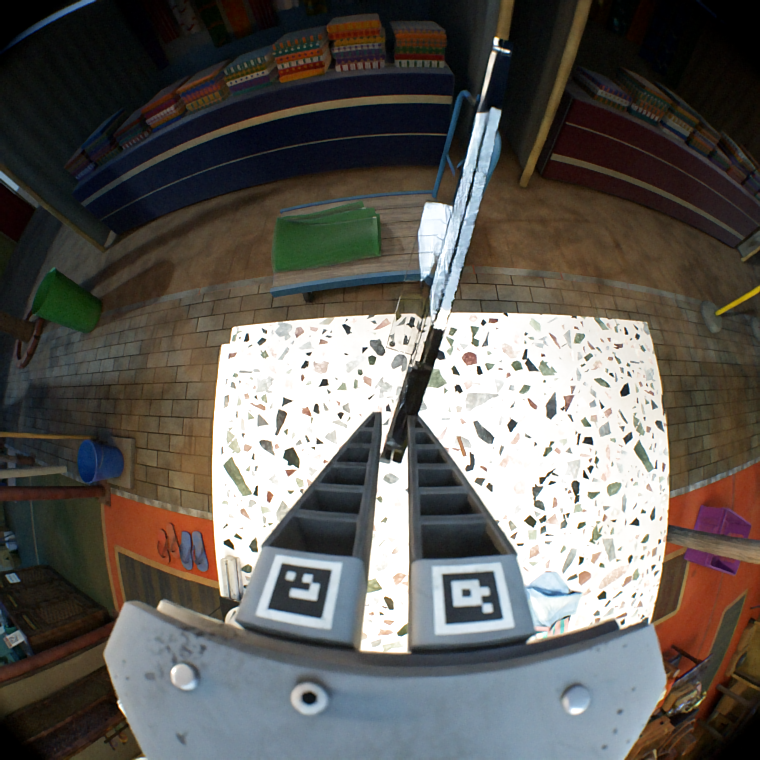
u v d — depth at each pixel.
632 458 0.585
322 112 1.286
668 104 0.644
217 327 1.604
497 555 0.068
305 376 0.704
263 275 1.653
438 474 0.099
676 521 1.097
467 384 0.668
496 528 0.070
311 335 0.727
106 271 1.907
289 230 1.341
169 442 1.476
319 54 0.930
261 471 0.663
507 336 0.685
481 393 0.661
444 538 0.078
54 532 1.400
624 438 0.599
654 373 0.624
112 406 1.574
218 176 1.681
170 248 1.828
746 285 1.347
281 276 1.348
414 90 1.133
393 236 1.345
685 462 1.169
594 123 1.054
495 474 0.618
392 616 0.563
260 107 1.179
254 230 1.753
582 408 0.629
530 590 0.531
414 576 0.060
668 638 0.863
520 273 1.519
